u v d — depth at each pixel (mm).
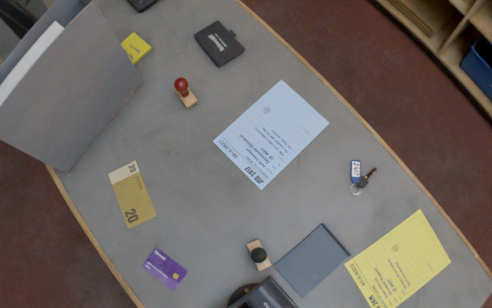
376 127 1764
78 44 559
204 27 866
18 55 519
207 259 722
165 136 792
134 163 775
